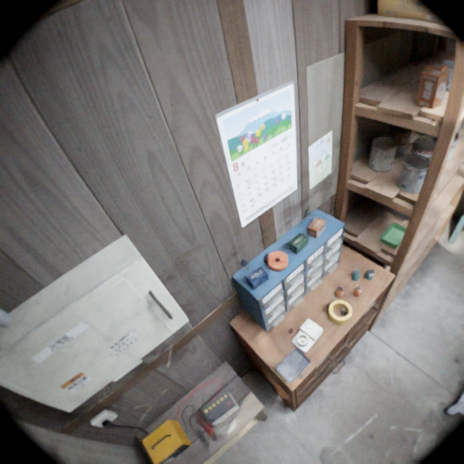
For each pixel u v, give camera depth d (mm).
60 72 410
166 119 585
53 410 781
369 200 1576
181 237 790
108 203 593
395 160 1219
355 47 798
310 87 822
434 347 1627
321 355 1055
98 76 454
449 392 1406
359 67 854
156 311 705
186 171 689
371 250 1328
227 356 1439
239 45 598
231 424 1207
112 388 928
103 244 634
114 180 577
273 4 593
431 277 1990
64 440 842
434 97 759
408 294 1939
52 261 567
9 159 422
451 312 1759
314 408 1549
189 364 1207
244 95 681
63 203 526
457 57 575
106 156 540
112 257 608
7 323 516
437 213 1397
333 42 788
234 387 1331
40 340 510
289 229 1183
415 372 1553
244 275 1054
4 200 446
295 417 1535
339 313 1166
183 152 655
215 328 1195
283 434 1480
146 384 1061
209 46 558
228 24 554
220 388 1336
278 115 793
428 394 1440
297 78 776
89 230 593
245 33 591
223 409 1165
